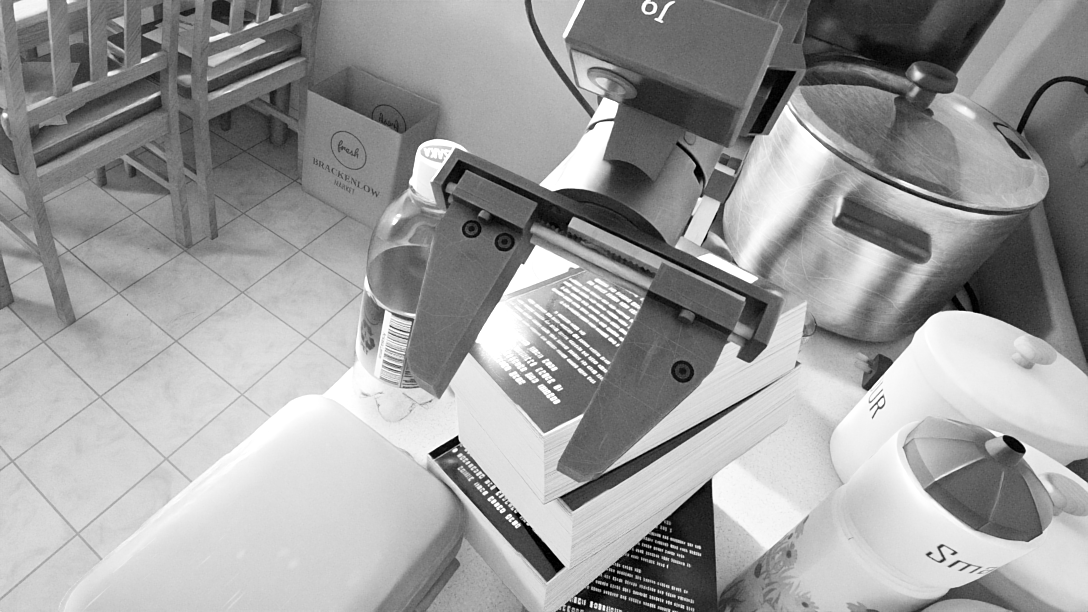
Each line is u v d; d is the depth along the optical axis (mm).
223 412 1530
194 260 1896
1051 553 320
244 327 1732
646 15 227
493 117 1927
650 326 255
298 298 1833
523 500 360
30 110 1331
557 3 1662
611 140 274
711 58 216
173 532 353
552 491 318
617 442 238
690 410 339
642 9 228
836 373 596
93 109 1589
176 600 326
